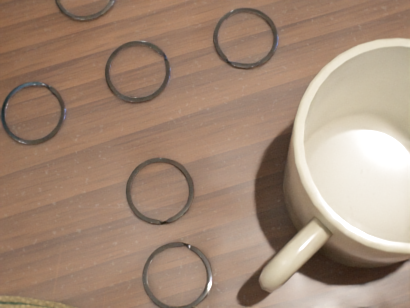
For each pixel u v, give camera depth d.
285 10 0.407
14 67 0.402
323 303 0.373
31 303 0.373
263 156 0.389
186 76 0.399
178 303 0.374
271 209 0.383
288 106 0.395
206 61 0.401
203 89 0.398
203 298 0.372
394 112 0.373
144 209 0.384
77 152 0.391
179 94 0.397
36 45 0.405
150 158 0.390
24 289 0.376
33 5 0.410
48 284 0.377
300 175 0.294
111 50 0.403
